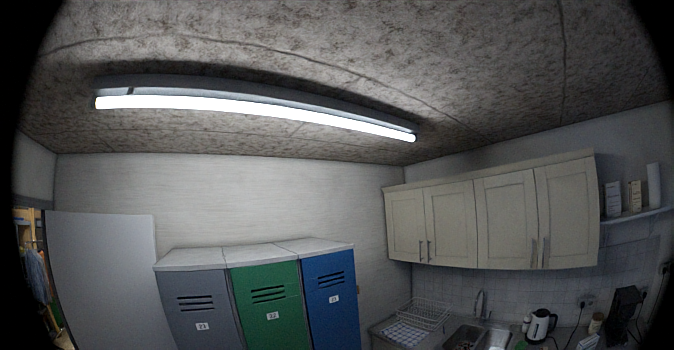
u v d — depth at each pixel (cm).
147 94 33.6
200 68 37.8
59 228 27.6
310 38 37.0
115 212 63.8
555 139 90.1
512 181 94.8
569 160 65.7
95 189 55.5
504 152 123.4
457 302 145.6
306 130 90.8
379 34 37.2
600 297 46.5
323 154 135.0
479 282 132.6
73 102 19.8
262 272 72.5
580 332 47.5
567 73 36.5
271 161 127.3
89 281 36.7
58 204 32.3
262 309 69.0
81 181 48.2
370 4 28.8
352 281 96.1
